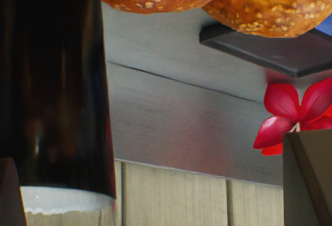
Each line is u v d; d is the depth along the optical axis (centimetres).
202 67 62.1
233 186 68.6
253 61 58.6
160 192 62.6
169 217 62.8
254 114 71.1
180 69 62.4
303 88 68.2
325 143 11.7
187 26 53.9
